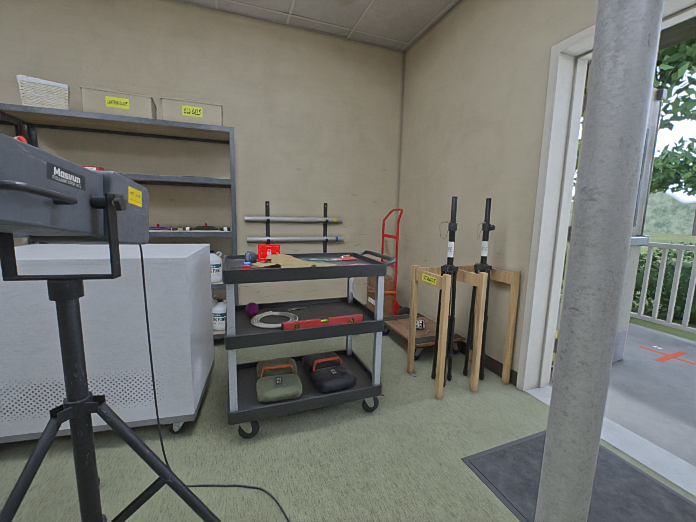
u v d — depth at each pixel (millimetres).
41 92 2096
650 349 2774
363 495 1276
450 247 2016
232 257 1837
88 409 849
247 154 2960
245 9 2705
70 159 2505
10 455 1426
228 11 2734
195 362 1600
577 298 315
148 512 1179
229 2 2617
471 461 1460
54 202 657
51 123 2372
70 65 2423
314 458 1464
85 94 2128
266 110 2964
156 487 915
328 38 3068
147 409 1499
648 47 269
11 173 554
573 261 319
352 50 3165
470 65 2452
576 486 330
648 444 1590
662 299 3414
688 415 1840
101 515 919
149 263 1414
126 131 2583
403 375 2241
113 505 1202
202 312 1787
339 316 1667
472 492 1301
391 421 1740
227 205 2961
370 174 3419
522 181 2043
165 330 1470
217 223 2952
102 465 1389
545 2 1855
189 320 1496
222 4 2644
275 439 1581
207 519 962
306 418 1749
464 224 2567
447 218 2768
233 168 2468
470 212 2499
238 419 1485
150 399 1496
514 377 2137
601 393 314
